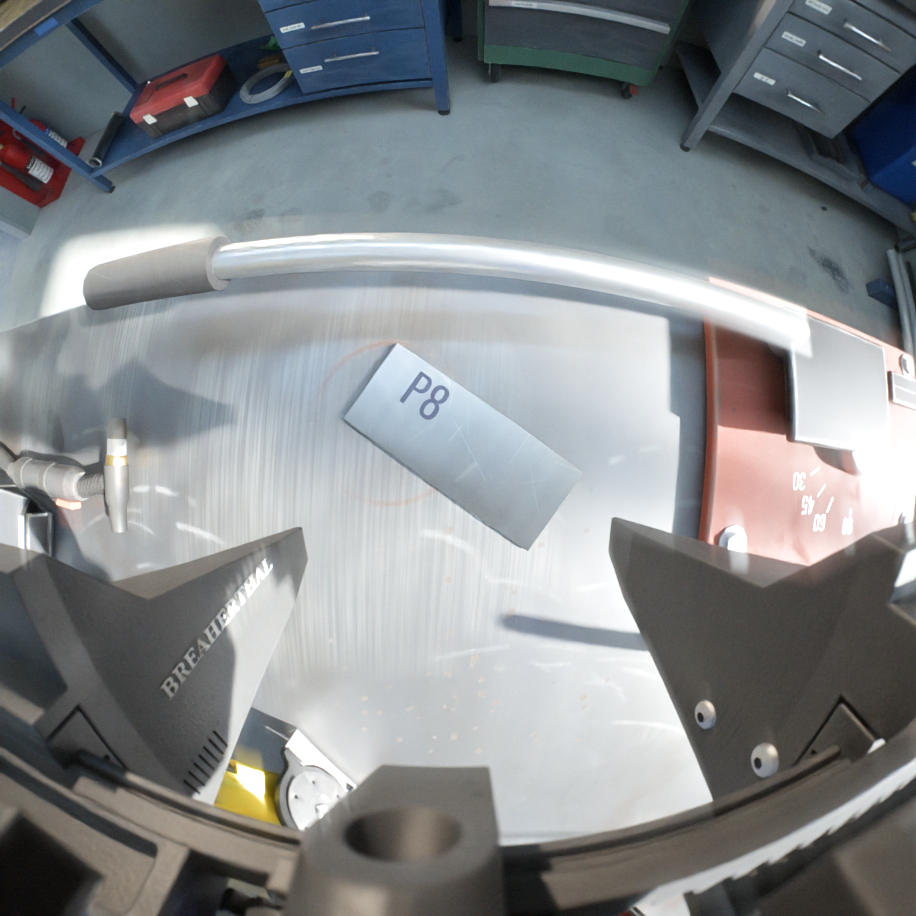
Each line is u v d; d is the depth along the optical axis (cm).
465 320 21.4
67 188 113.5
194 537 22.0
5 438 23.1
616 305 21.1
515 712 21.4
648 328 21.1
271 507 21.8
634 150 104.2
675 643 6.9
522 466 21.0
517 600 21.4
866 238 100.1
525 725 21.4
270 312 21.8
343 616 21.7
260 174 108.6
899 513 19.1
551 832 21.3
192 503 22.0
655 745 21.1
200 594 6.0
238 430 21.9
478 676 21.5
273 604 8.3
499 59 89.9
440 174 106.5
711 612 5.9
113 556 22.4
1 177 82.4
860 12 27.0
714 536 19.8
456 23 95.1
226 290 21.9
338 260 15.2
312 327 21.7
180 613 5.4
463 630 21.5
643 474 21.1
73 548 22.6
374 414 21.3
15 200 96.3
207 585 6.2
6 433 23.1
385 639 21.6
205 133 109.7
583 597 21.3
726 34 57.7
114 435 20.0
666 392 21.1
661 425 21.1
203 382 22.0
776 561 5.5
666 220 104.2
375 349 21.6
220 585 6.6
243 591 7.3
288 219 108.1
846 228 100.6
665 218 104.2
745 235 103.1
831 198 100.7
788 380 17.2
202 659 5.7
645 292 15.9
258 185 108.6
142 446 22.2
